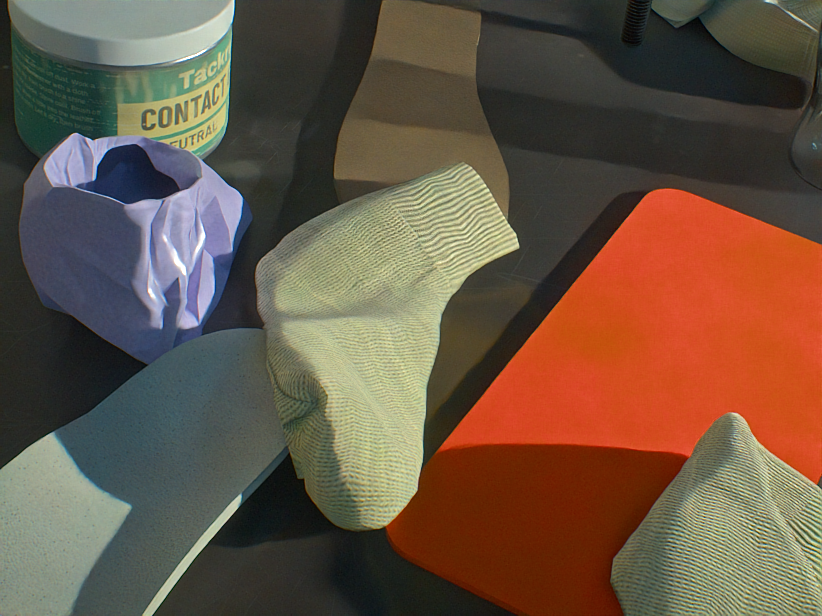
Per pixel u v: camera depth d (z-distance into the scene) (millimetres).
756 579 514
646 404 602
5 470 505
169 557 502
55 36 637
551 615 514
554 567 530
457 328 628
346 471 525
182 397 566
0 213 647
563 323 634
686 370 621
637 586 509
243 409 568
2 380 571
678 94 796
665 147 755
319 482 527
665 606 504
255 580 513
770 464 572
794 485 566
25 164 676
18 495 502
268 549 525
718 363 627
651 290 659
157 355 583
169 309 581
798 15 867
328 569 521
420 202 653
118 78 645
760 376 624
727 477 539
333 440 524
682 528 522
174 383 567
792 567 519
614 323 638
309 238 633
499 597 517
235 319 614
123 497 523
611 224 698
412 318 609
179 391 567
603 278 661
